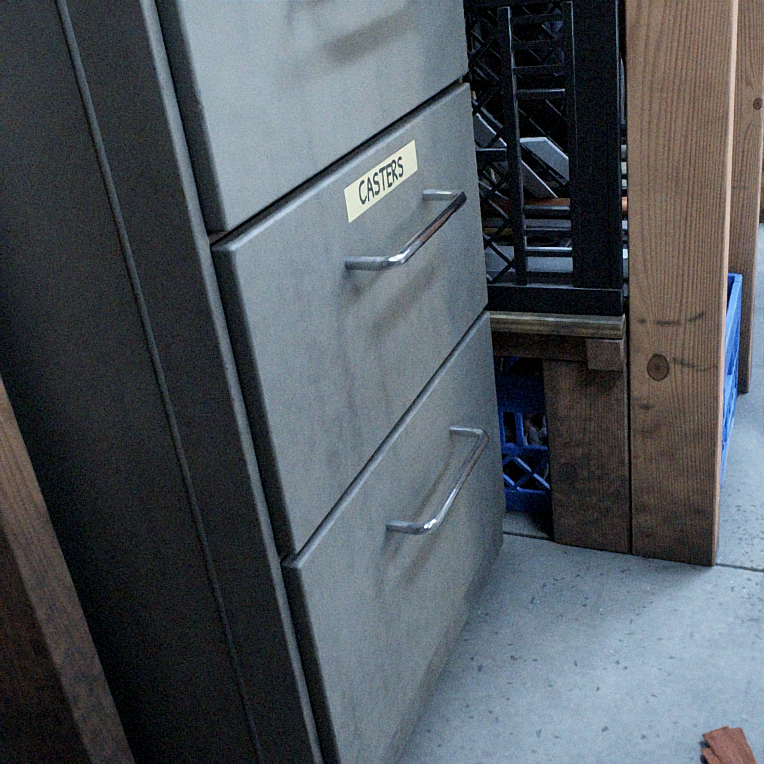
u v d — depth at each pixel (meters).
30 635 0.679
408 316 0.785
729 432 1.261
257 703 0.711
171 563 0.674
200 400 0.589
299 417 0.630
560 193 1.264
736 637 0.969
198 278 0.545
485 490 1.009
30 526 0.650
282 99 0.581
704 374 0.962
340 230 0.664
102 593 0.724
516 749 0.881
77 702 0.707
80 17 0.495
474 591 1.040
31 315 0.613
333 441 0.678
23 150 0.552
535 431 1.260
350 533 0.715
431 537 0.872
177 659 0.725
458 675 0.971
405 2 0.733
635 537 1.085
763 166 1.913
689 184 0.881
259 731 0.727
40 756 0.755
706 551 1.057
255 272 0.568
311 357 0.639
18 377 0.646
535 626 1.019
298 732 0.708
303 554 0.657
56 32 0.505
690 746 0.861
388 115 0.721
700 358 0.956
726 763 0.833
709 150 0.861
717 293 0.918
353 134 0.671
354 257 0.672
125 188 0.536
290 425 0.620
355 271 0.690
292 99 0.592
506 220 0.964
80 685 0.708
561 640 0.996
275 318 0.593
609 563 1.093
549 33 1.177
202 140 0.518
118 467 0.649
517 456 1.256
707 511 1.033
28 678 0.707
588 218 0.929
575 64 0.867
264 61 0.560
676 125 0.862
